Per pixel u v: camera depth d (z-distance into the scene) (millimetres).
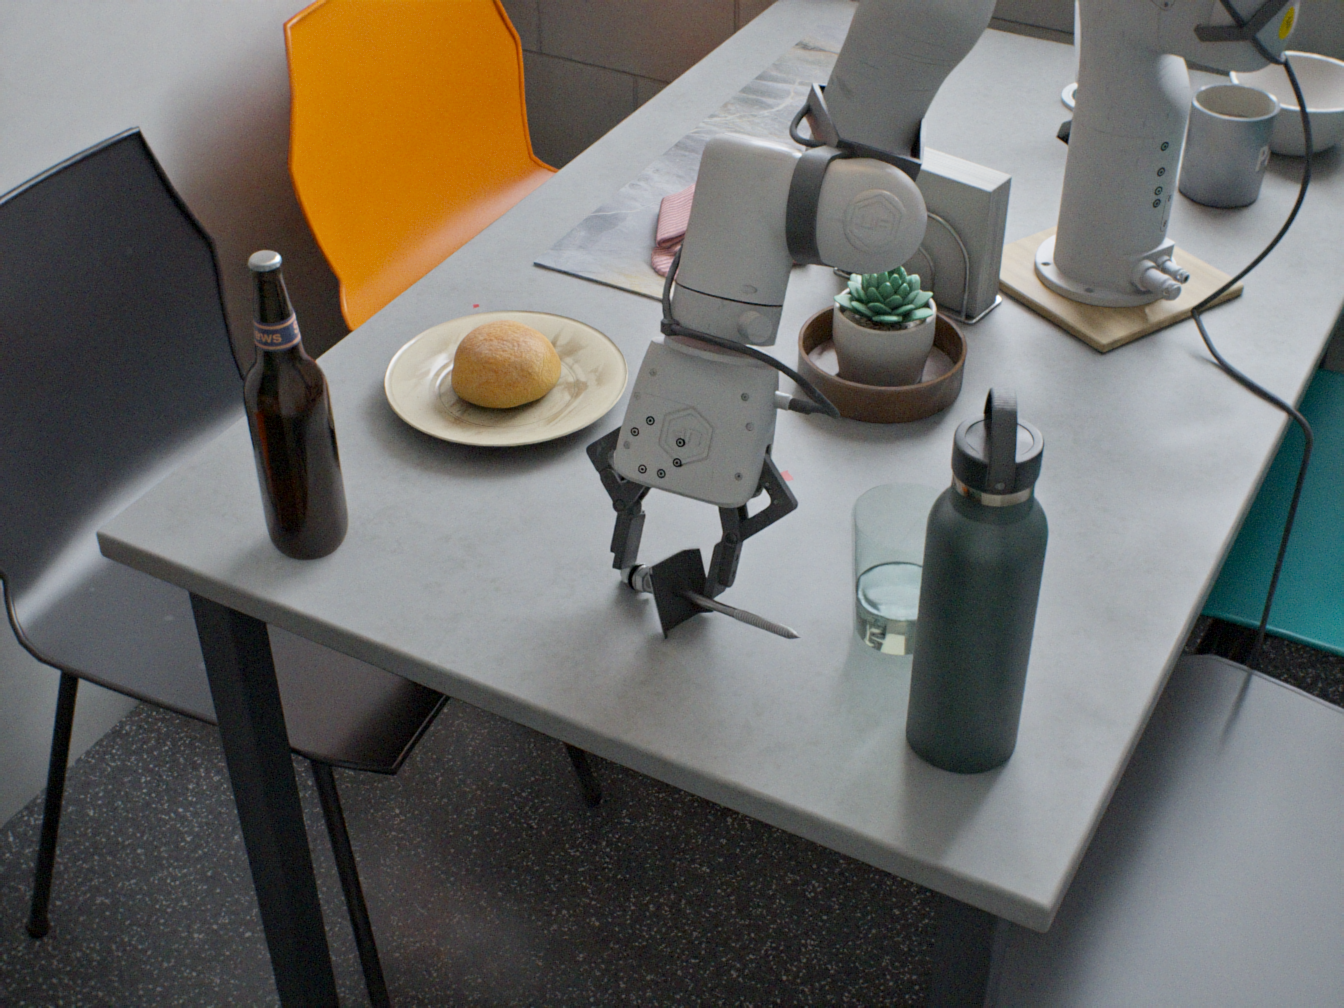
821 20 2098
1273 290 1611
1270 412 1459
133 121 1952
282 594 1284
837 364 1511
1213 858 1466
